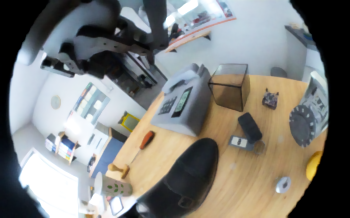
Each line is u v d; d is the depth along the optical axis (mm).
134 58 2859
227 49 930
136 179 222
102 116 1575
